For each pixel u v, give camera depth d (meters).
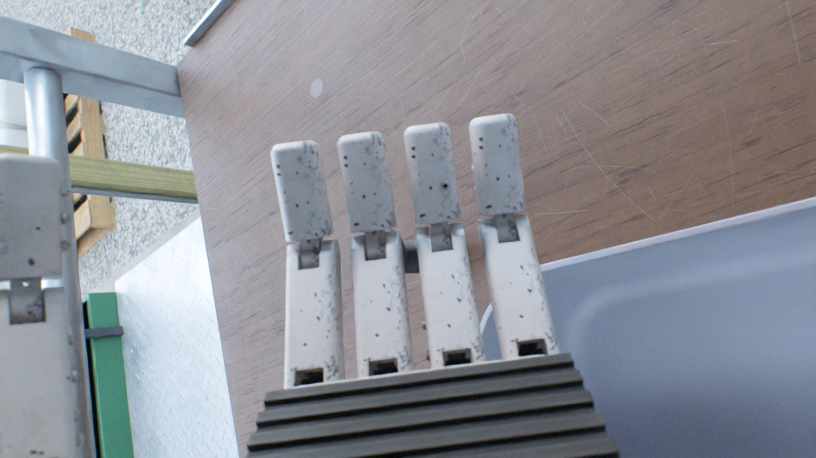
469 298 0.151
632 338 0.225
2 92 2.804
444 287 0.153
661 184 0.224
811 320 0.187
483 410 0.111
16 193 0.121
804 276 0.189
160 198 1.883
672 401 0.214
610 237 0.236
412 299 0.305
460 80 0.291
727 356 0.203
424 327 0.154
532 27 0.265
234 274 0.419
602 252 0.168
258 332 0.396
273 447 0.111
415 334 0.303
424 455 0.104
